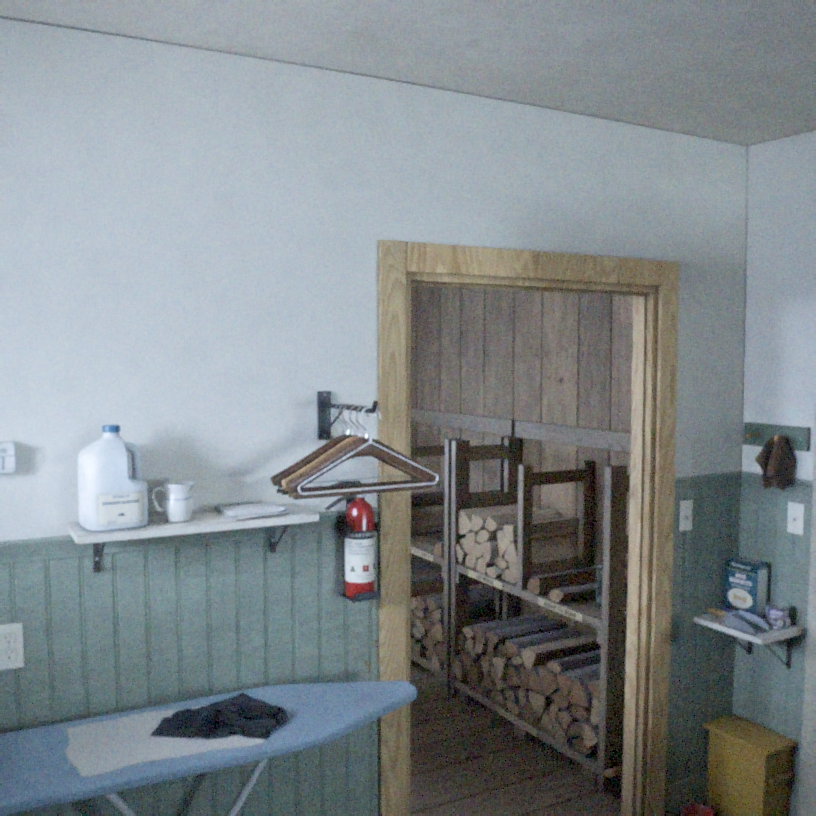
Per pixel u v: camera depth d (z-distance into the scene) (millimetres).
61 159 2115
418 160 2607
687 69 2429
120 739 2047
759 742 3169
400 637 2645
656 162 3083
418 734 4077
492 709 4370
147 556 2273
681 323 3187
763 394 3291
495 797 3484
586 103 2779
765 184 3248
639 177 3047
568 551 4161
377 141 2536
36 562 2136
